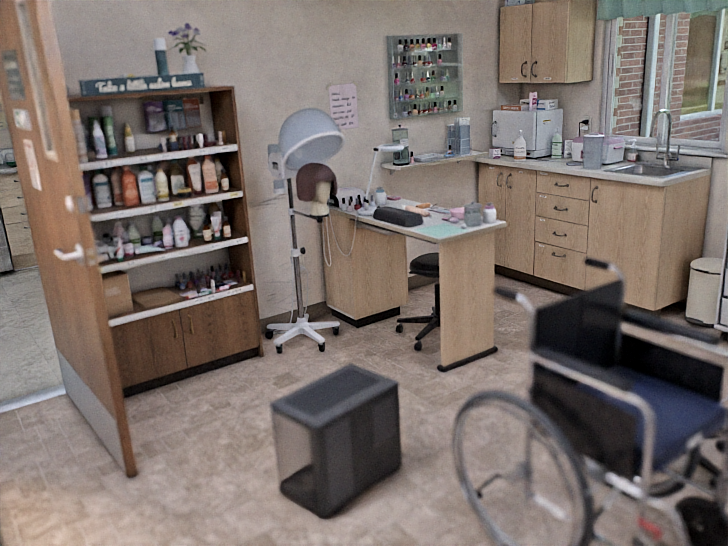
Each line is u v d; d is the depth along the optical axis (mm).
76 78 3303
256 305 3827
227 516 2566
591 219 4245
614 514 2462
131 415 3350
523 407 2077
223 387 3588
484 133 4988
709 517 2197
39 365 3981
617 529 2386
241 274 3890
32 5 2277
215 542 2430
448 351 3612
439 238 3341
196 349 3671
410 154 4446
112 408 2737
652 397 2129
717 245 4116
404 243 4308
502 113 4829
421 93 4520
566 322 2158
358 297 4191
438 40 4507
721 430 2094
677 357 2190
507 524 2441
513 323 4214
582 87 4658
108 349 2644
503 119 4833
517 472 2207
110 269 3302
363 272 4168
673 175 3887
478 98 4873
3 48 2830
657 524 2399
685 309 4286
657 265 3934
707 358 3617
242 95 3822
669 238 3939
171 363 3604
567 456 1968
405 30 4367
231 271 3902
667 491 2389
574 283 4472
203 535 2469
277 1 3814
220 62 3704
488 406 2170
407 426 3117
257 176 3993
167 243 3526
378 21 4232
